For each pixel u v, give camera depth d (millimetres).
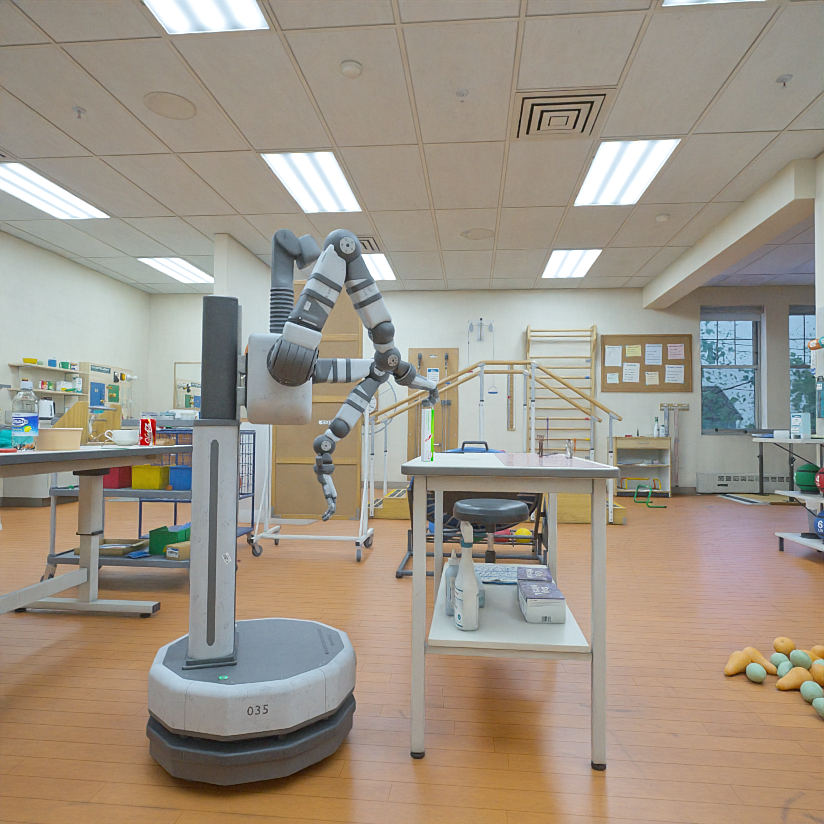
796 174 4280
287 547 4093
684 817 1255
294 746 1337
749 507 6602
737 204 5141
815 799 1321
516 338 8248
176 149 4232
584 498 5289
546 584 1750
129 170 4586
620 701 1795
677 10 2785
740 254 5613
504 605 1768
